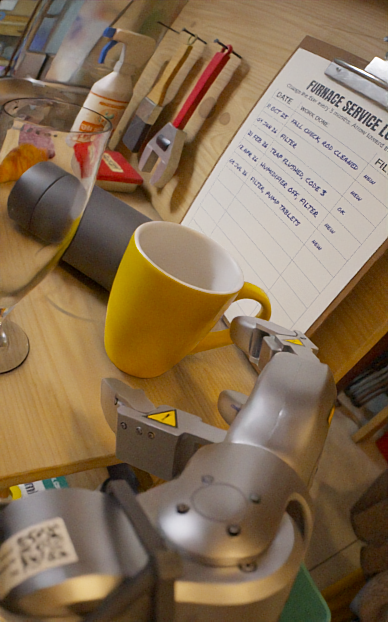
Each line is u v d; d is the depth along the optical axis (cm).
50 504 11.2
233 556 11.3
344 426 200.6
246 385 41.2
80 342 33.7
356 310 35.0
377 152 27.5
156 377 35.8
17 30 271.4
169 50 47.4
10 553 9.7
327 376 20.0
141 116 49.3
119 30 39.6
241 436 17.0
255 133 36.1
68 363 31.8
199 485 13.2
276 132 34.2
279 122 33.7
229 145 38.9
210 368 40.0
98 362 33.5
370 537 102.9
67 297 35.9
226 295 28.2
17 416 26.8
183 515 12.0
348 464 185.0
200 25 41.6
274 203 36.2
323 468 174.7
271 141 34.9
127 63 45.8
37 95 36.1
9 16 258.8
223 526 11.7
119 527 11.6
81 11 41.6
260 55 36.0
